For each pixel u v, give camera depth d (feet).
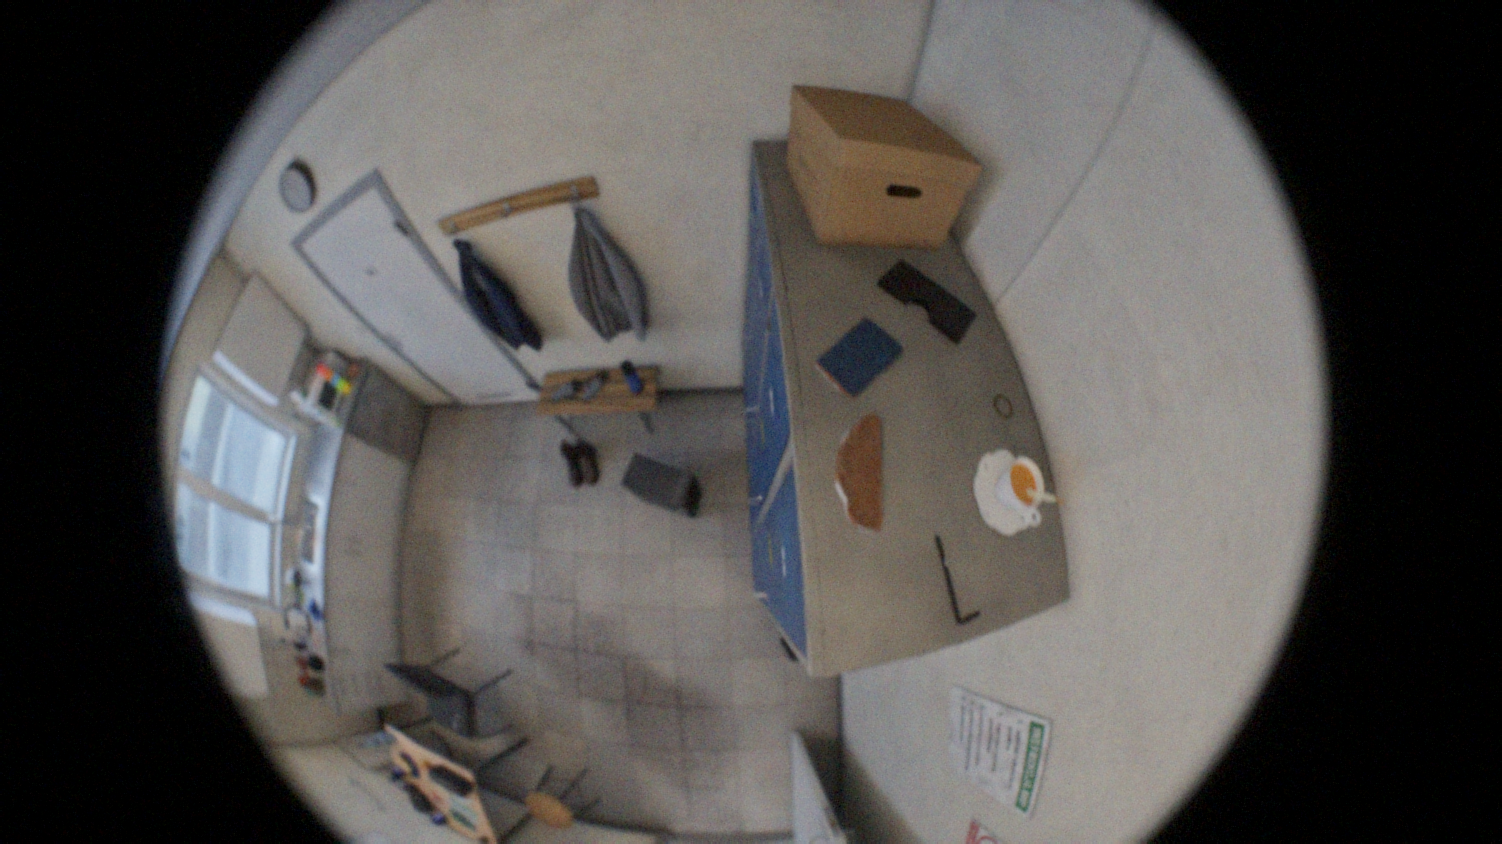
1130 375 1.050
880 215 2.074
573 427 8.048
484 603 6.196
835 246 2.324
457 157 2.522
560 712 5.329
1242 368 0.353
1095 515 1.272
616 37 1.840
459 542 6.724
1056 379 1.613
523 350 6.312
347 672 2.963
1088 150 0.909
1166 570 0.713
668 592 6.639
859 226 2.166
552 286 4.884
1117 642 0.885
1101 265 1.120
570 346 6.384
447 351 5.921
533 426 8.033
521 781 4.269
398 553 6.289
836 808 4.455
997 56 1.159
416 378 6.642
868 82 2.384
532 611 6.258
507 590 6.391
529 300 5.076
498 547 6.779
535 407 8.244
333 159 1.468
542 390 6.897
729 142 3.130
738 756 5.160
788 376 1.874
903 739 2.951
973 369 1.934
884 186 1.852
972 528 1.546
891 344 1.926
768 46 2.094
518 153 2.781
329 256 2.736
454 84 1.676
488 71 1.729
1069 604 1.337
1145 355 0.937
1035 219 1.533
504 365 6.704
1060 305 1.500
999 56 1.142
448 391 7.420
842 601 1.424
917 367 1.922
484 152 2.611
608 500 7.376
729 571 6.855
